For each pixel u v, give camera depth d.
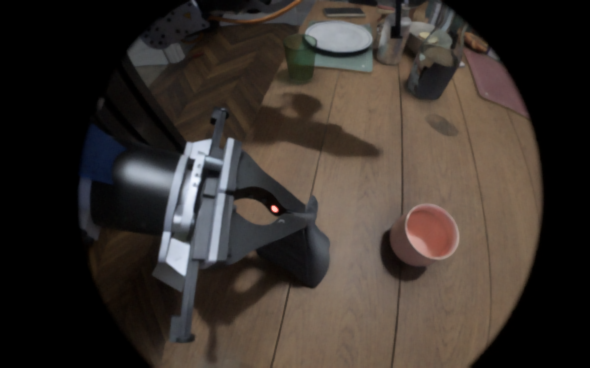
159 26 0.224
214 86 1.637
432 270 0.298
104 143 0.089
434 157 0.391
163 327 0.875
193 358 0.246
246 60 1.801
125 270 0.987
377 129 0.422
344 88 0.479
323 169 0.378
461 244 0.315
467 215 0.337
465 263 0.301
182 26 0.232
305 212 0.177
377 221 0.334
